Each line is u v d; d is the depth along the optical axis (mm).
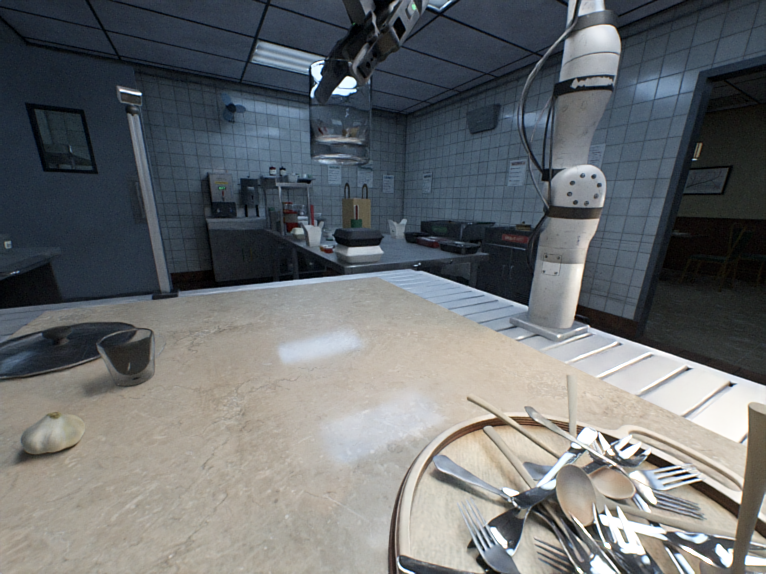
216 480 302
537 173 3393
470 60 3249
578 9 529
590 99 557
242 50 3137
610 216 2838
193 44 3037
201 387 451
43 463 317
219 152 4090
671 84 2374
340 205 5108
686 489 298
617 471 293
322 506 279
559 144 624
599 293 2999
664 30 2371
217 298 858
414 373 501
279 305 812
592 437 313
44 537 249
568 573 223
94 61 2215
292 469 317
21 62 2053
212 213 3988
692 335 2856
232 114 3873
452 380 483
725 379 507
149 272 2694
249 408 408
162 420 383
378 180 5335
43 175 2232
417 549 242
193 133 3903
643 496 283
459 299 910
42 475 304
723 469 306
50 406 404
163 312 744
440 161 4706
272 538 252
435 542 247
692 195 5599
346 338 624
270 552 242
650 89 2485
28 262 1172
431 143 4833
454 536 252
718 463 314
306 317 732
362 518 269
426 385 468
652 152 2522
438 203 4863
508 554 234
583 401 438
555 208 599
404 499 268
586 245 617
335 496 289
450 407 419
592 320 3078
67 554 237
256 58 3332
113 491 289
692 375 517
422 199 5200
